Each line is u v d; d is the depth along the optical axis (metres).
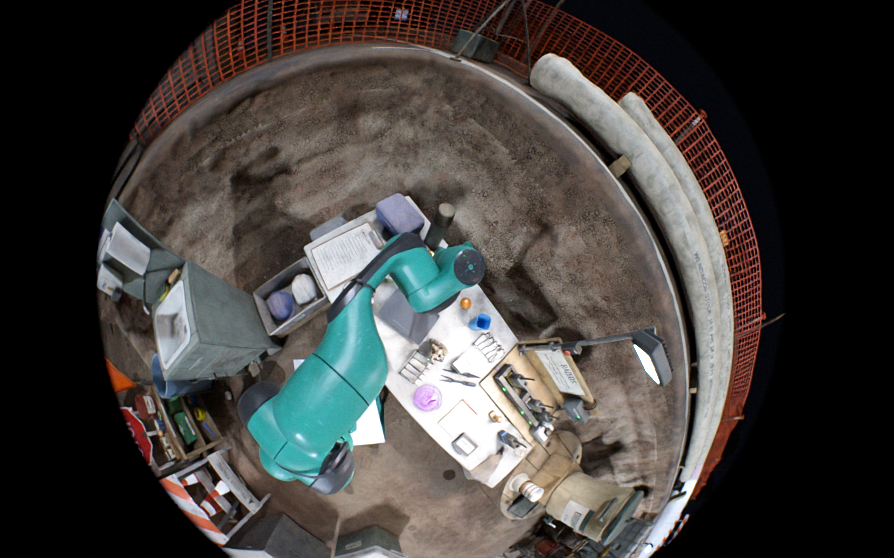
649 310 0.715
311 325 1.283
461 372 0.737
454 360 0.793
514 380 0.706
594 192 0.743
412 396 0.697
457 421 0.699
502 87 0.749
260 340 0.864
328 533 0.545
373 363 0.230
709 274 0.408
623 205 0.659
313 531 0.494
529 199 1.052
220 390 0.780
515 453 0.685
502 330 0.900
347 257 0.797
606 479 1.171
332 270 0.760
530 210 1.080
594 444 1.311
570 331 1.259
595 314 1.069
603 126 0.641
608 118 0.578
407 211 0.850
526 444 0.733
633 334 0.353
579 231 0.915
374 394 0.223
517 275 1.324
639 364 0.848
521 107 0.750
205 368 0.443
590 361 1.182
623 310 0.871
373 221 0.892
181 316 0.369
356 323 0.243
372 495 0.915
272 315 1.057
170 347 0.260
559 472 0.615
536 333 1.421
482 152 1.147
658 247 0.749
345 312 0.245
